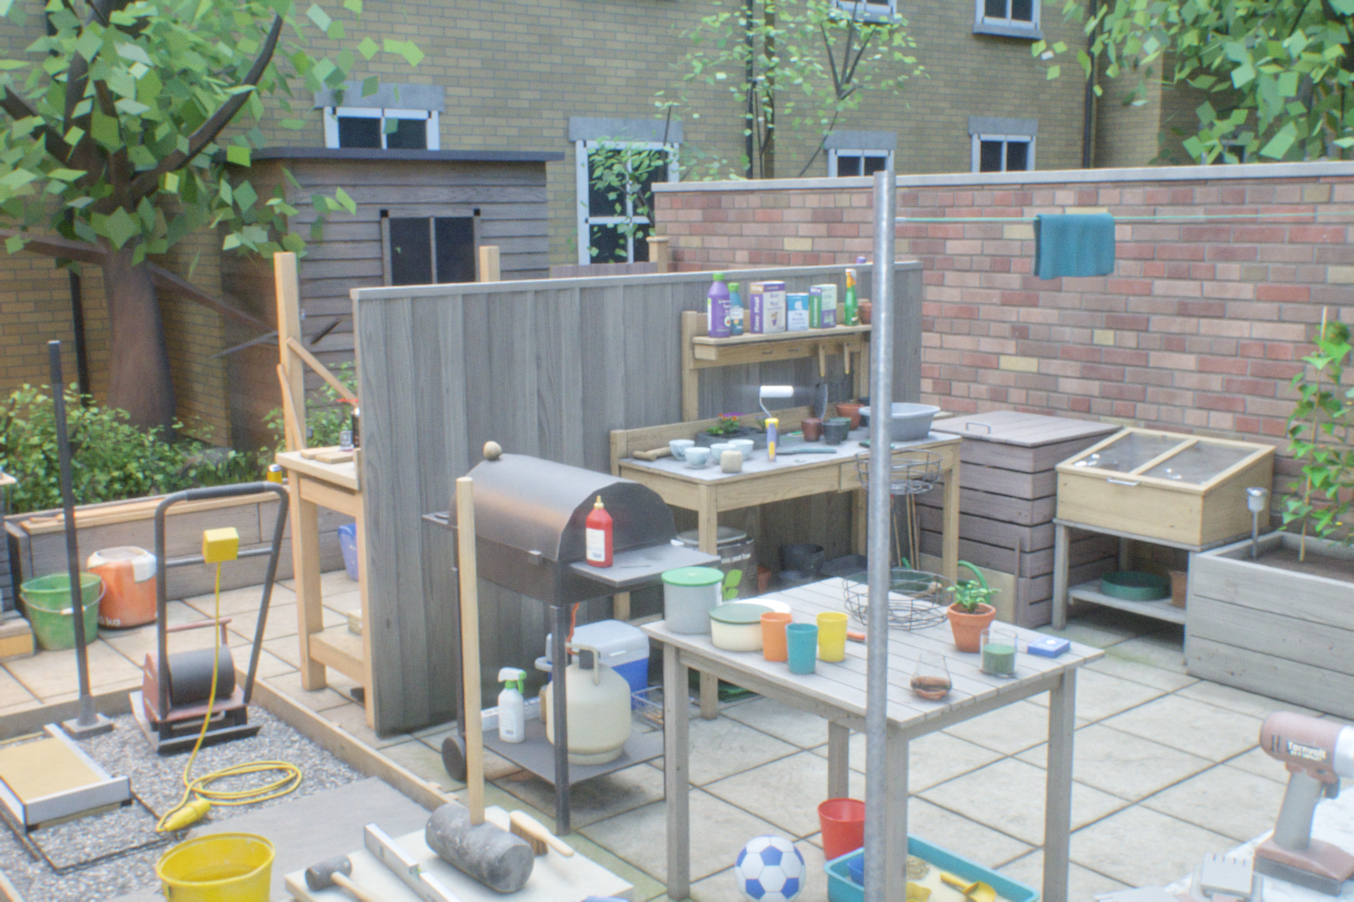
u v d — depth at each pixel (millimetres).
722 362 5320
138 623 5986
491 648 4912
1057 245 2996
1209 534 5298
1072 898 3592
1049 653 3224
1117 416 6090
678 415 5307
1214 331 5687
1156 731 4706
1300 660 4913
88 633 5761
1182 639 5695
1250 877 1598
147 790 4180
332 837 3777
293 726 4715
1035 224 2974
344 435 5203
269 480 6693
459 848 3313
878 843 2871
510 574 4021
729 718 4883
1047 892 3388
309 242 8744
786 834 3970
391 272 9104
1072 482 5671
